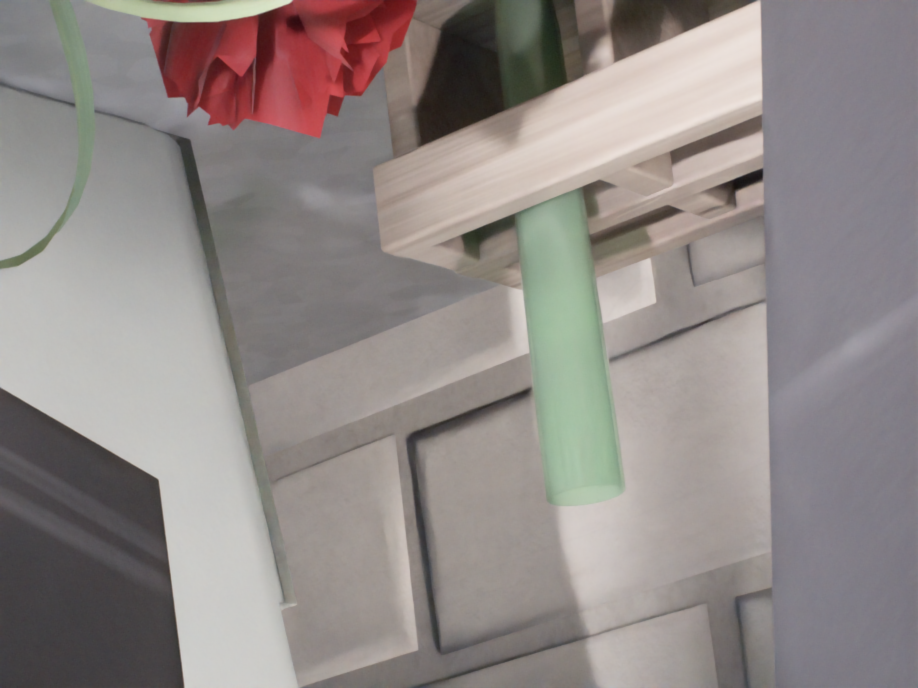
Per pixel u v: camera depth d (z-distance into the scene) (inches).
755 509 29.09
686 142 20.13
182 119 24.67
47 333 22.59
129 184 24.09
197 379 23.89
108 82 23.62
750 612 29.03
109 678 3.92
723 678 29.26
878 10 2.10
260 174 26.31
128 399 23.09
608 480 30.45
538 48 23.36
